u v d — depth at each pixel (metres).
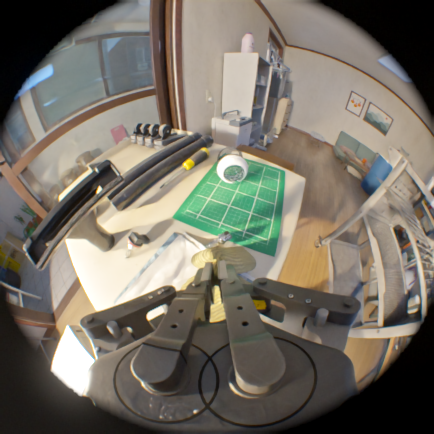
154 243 0.233
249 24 0.454
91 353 0.078
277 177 0.367
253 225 0.264
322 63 1.120
